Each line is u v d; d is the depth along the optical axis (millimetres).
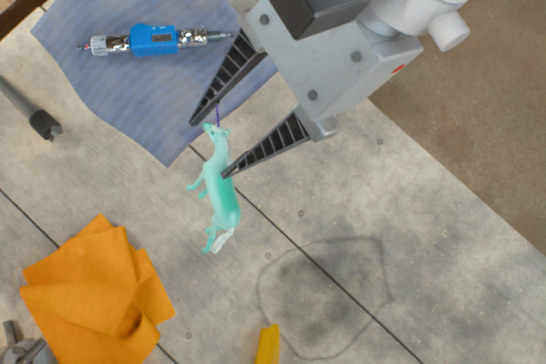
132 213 934
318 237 932
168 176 944
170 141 951
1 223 931
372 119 960
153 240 929
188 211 936
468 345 909
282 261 925
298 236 932
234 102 961
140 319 905
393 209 939
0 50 972
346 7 399
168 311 912
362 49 464
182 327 910
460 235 934
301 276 922
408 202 941
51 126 927
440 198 942
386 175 947
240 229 932
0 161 945
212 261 925
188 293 917
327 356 905
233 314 913
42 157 946
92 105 958
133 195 939
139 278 911
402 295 920
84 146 949
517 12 1898
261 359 886
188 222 933
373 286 921
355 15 419
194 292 917
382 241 931
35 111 936
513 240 933
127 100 960
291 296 918
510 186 1816
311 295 918
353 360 905
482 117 1847
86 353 900
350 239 932
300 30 397
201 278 921
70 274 900
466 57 1875
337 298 918
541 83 1865
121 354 898
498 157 1829
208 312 913
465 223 937
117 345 900
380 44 464
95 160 946
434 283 923
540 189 1815
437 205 940
